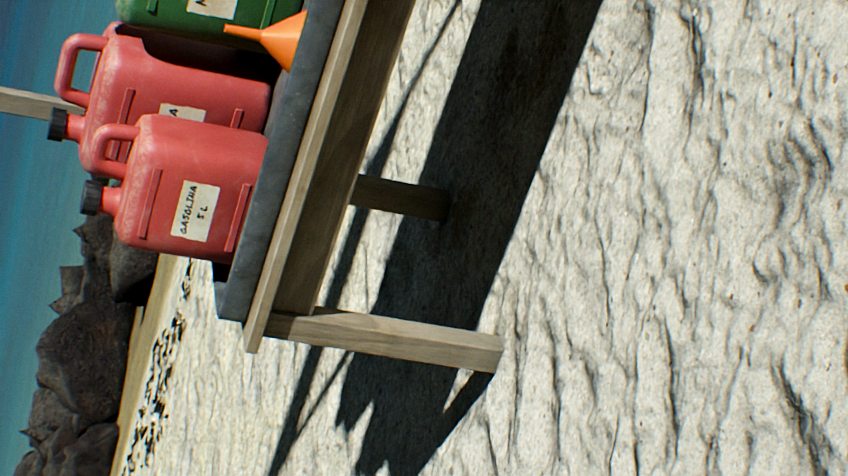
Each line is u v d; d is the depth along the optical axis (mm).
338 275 3573
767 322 1740
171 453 5286
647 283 2050
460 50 3000
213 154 2349
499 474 2423
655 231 2055
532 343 2392
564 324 2287
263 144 2418
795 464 1632
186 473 4956
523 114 2608
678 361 1927
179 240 2390
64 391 9292
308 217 2315
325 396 3495
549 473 2241
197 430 4901
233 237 2402
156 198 2348
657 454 1935
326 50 2190
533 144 2539
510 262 2543
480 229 2710
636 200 2128
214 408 4697
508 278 2539
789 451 1648
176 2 2363
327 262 2361
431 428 2769
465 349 2475
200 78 2462
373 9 2158
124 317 9820
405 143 3245
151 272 8747
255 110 2494
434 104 3099
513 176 2601
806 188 1711
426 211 2870
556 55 2511
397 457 2924
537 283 2416
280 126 2240
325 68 2202
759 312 1761
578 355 2220
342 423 3323
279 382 3944
